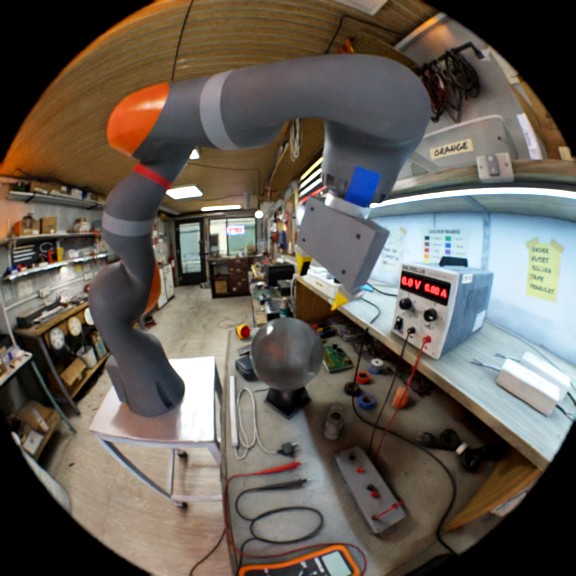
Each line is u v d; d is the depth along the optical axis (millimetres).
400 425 388
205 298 4319
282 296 1673
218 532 345
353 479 241
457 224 415
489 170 122
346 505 201
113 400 379
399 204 490
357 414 445
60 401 599
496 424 89
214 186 2855
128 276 357
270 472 292
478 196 230
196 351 2123
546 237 125
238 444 365
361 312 478
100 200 1604
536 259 166
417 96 79
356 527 143
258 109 139
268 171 2393
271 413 487
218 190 3137
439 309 236
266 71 106
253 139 191
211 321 3035
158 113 139
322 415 475
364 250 213
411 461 266
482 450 174
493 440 187
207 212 5307
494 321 308
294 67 94
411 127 103
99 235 1681
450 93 227
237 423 438
